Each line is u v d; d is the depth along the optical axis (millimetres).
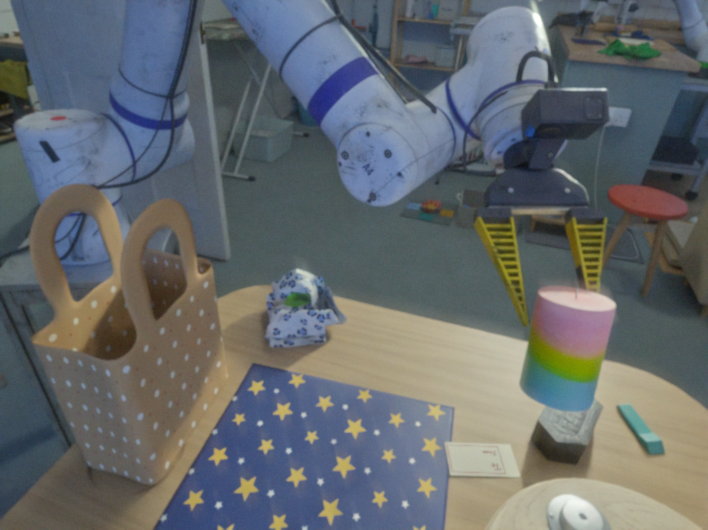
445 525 507
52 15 1846
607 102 431
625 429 626
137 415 463
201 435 587
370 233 2551
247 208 2732
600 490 524
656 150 3091
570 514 484
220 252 2227
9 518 491
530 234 2620
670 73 2316
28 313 1001
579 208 504
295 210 2740
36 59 2022
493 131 534
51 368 446
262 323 771
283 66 550
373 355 720
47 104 2132
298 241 2443
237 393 645
